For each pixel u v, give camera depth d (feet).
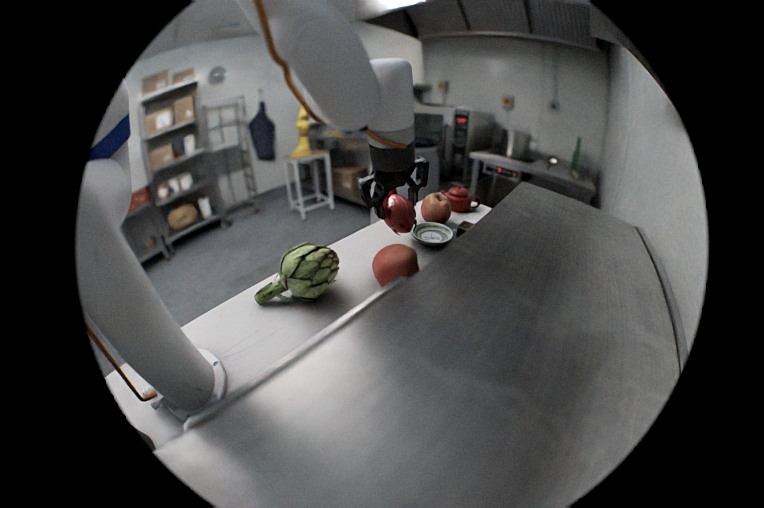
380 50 7.126
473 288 0.774
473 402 0.438
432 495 0.254
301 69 0.540
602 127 3.864
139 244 5.803
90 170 0.178
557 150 5.145
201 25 3.179
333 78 0.593
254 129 8.552
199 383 0.590
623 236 1.124
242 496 0.187
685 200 0.605
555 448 0.285
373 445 0.359
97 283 0.227
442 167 5.768
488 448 0.333
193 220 6.967
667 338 0.396
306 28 0.452
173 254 6.389
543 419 0.362
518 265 0.879
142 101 3.330
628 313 0.575
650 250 0.941
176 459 0.185
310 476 0.280
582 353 0.494
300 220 8.562
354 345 0.586
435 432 0.383
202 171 7.474
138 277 0.408
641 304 0.594
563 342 0.543
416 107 5.421
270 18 0.422
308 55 0.510
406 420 0.411
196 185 6.594
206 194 8.007
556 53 3.656
